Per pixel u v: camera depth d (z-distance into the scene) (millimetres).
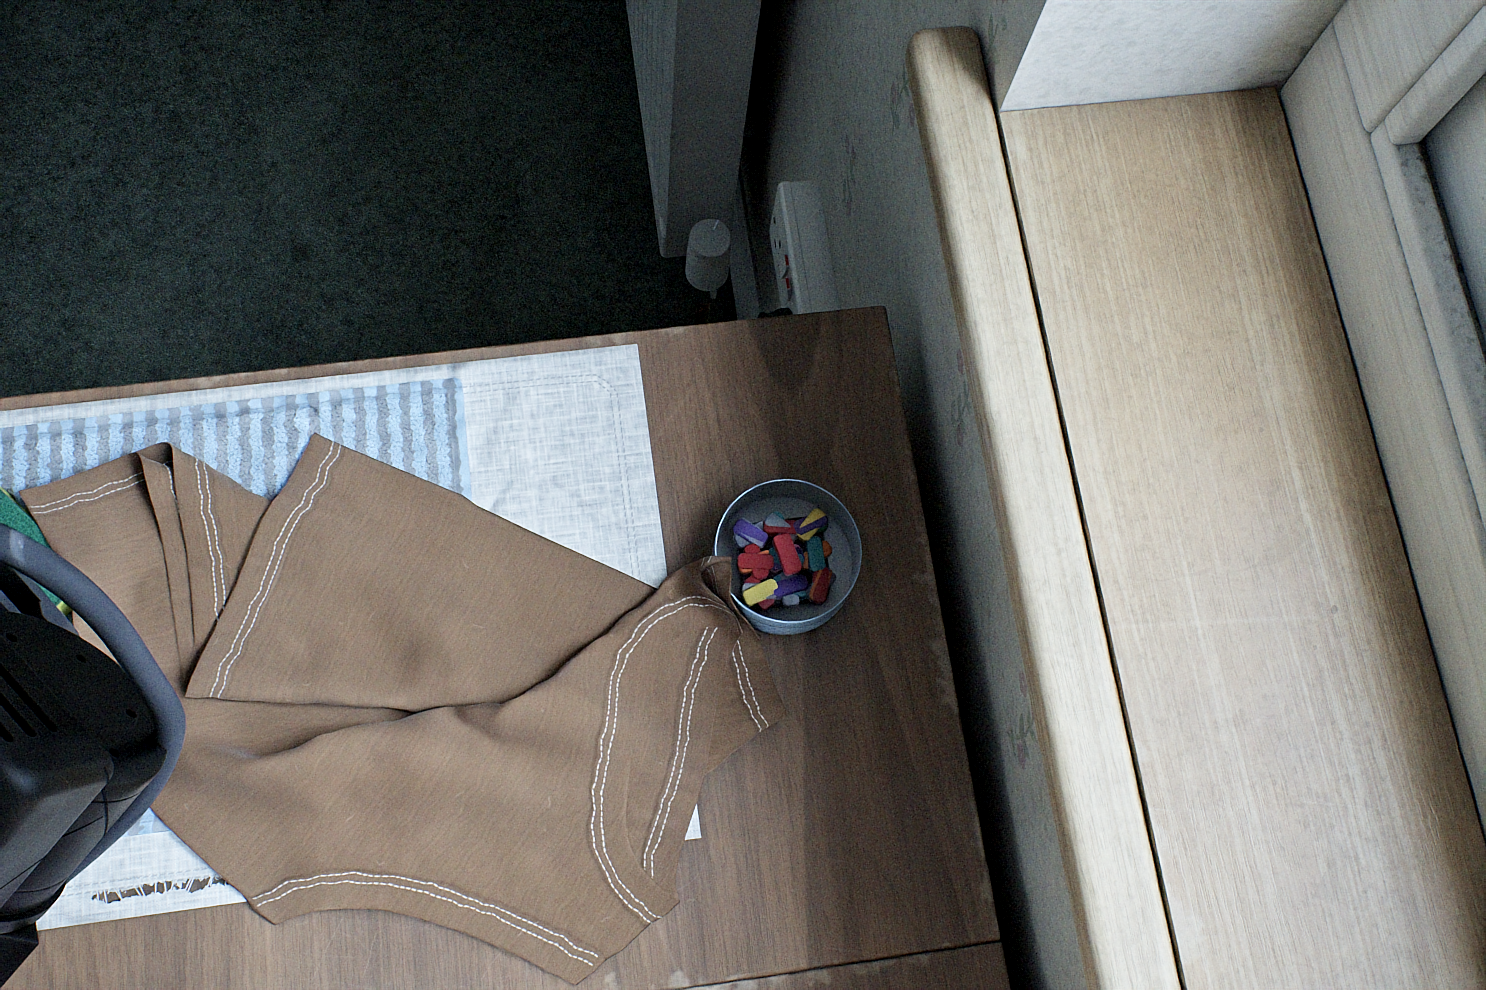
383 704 800
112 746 357
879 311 905
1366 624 645
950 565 907
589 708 791
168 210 1699
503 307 1689
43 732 328
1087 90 704
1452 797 625
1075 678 630
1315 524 658
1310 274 694
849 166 1070
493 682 800
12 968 362
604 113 1771
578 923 787
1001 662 817
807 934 795
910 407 965
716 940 791
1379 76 635
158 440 847
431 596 816
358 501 841
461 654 804
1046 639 635
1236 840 614
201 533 825
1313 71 688
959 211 693
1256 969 600
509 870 792
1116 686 634
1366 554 655
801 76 1219
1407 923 609
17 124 1718
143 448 840
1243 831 616
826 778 820
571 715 788
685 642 830
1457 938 608
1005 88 698
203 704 802
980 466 814
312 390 866
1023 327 677
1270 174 708
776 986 787
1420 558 646
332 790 784
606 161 1752
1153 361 676
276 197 1712
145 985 767
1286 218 702
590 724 790
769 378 888
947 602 925
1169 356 677
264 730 801
